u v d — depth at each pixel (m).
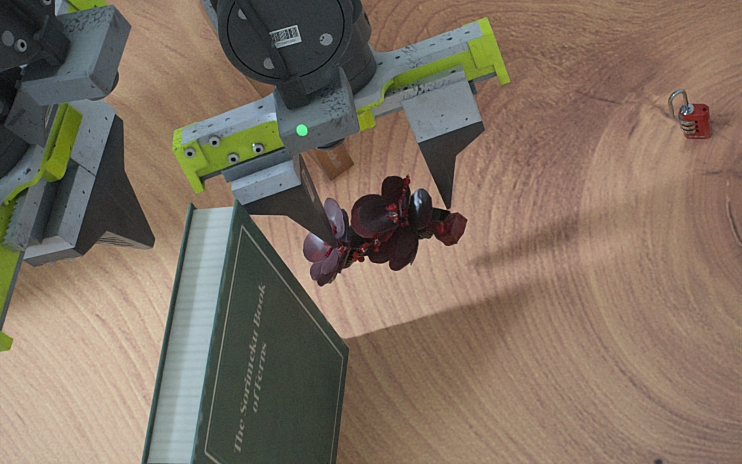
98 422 0.859
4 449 0.870
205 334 0.639
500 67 0.679
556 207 0.841
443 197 0.730
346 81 0.607
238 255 0.669
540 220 0.839
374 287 0.850
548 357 0.788
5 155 0.526
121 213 0.592
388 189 0.731
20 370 0.901
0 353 0.915
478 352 0.804
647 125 0.852
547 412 0.769
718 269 0.783
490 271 0.831
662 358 0.765
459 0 0.957
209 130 0.691
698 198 0.813
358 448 0.794
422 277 0.843
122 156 0.594
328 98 0.594
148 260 0.917
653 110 0.857
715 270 0.784
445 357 0.809
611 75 0.881
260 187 0.698
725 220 0.799
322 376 0.780
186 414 0.618
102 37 0.475
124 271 0.919
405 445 0.786
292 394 0.730
